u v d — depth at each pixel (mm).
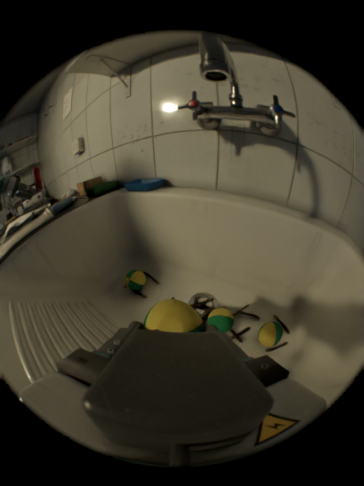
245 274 320
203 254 350
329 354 74
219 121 205
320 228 167
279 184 237
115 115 274
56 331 121
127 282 353
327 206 182
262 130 173
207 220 290
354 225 132
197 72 115
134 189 343
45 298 174
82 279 314
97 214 324
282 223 209
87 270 328
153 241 413
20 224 281
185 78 139
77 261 293
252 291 335
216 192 304
